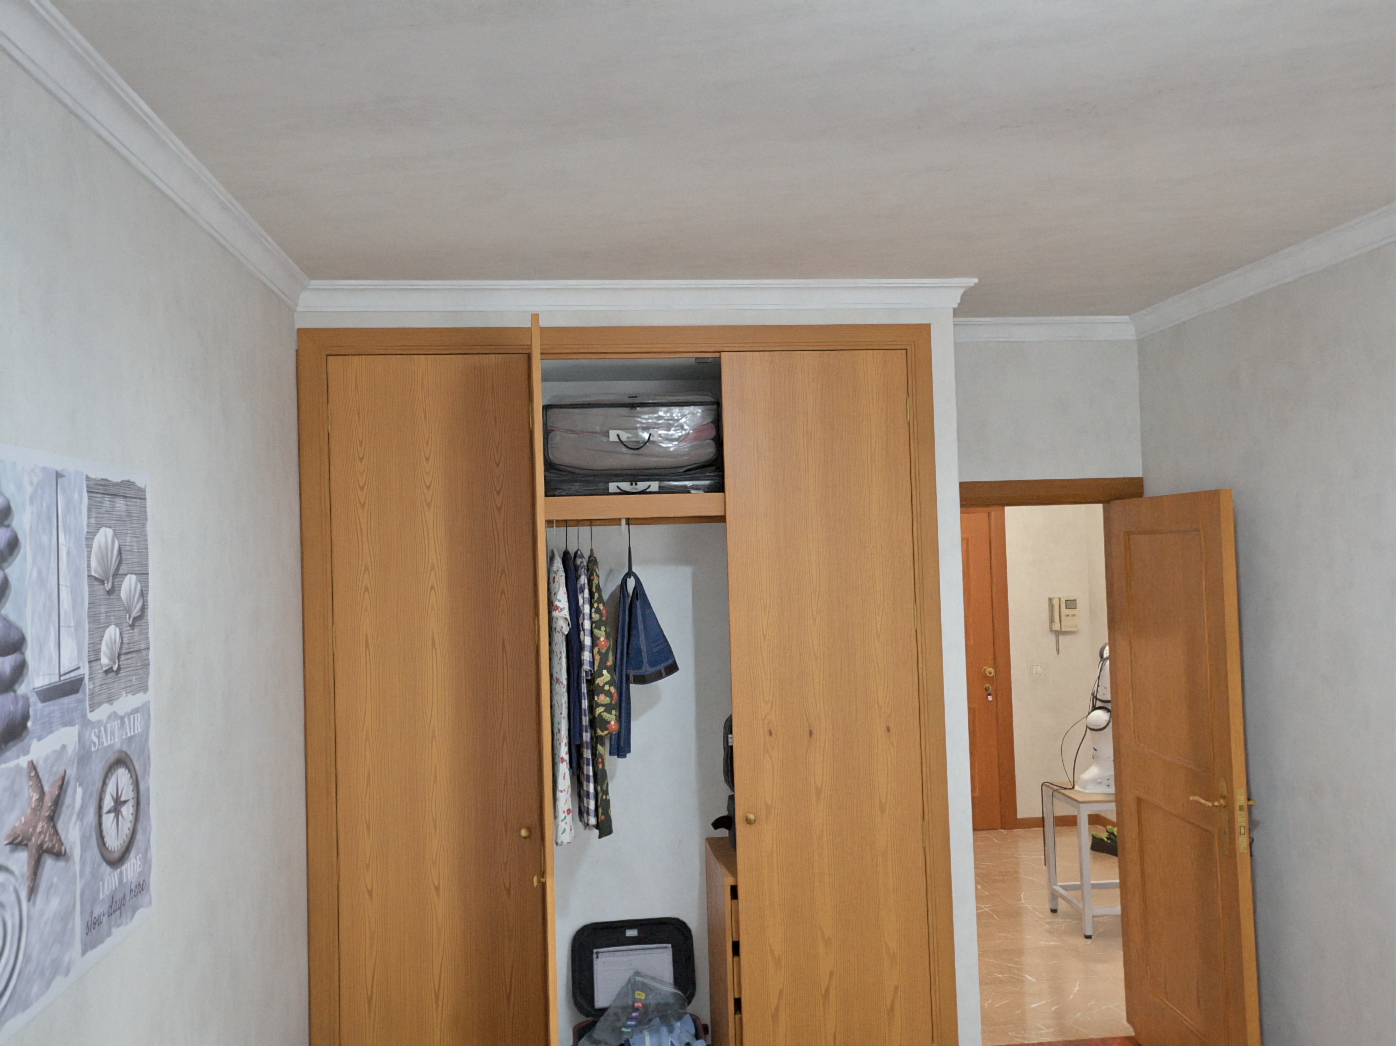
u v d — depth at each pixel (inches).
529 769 137.39
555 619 144.71
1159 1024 161.28
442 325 137.63
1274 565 141.37
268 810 118.25
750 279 139.43
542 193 104.14
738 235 119.87
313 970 133.46
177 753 91.62
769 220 114.81
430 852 135.81
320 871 133.84
